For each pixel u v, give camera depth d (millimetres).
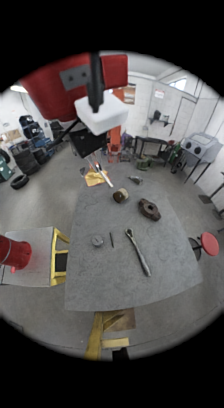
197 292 709
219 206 1617
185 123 2044
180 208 1663
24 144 3281
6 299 556
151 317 619
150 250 397
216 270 831
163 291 274
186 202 1782
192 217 1515
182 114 1825
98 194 634
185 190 2072
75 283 300
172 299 722
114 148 998
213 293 633
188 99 1384
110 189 670
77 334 491
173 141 2061
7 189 2026
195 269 313
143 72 2177
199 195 1912
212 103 997
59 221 1430
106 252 393
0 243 203
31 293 707
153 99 1614
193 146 1694
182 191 2034
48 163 2974
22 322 438
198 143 1526
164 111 1856
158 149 2974
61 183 2106
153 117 1967
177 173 2662
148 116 2041
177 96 1417
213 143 1220
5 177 2281
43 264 314
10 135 2506
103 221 499
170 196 1886
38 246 363
